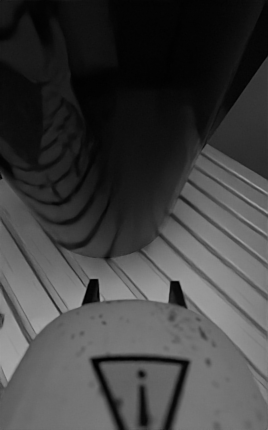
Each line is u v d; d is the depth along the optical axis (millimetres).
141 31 70
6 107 91
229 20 82
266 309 242
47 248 276
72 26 66
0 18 64
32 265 274
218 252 283
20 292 243
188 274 263
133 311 59
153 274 261
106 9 63
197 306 243
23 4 61
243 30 93
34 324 225
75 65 75
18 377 50
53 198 154
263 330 234
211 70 97
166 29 72
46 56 72
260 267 272
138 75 82
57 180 133
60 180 132
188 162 165
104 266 265
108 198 151
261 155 447
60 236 231
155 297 245
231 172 378
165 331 53
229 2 76
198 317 63
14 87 82
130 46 73
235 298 248
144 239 253
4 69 77
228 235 306
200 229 302
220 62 97
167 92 94
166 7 67
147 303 63
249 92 397
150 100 94
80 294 244
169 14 69
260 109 400
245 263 274
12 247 275
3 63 75
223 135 487
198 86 100
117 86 84
